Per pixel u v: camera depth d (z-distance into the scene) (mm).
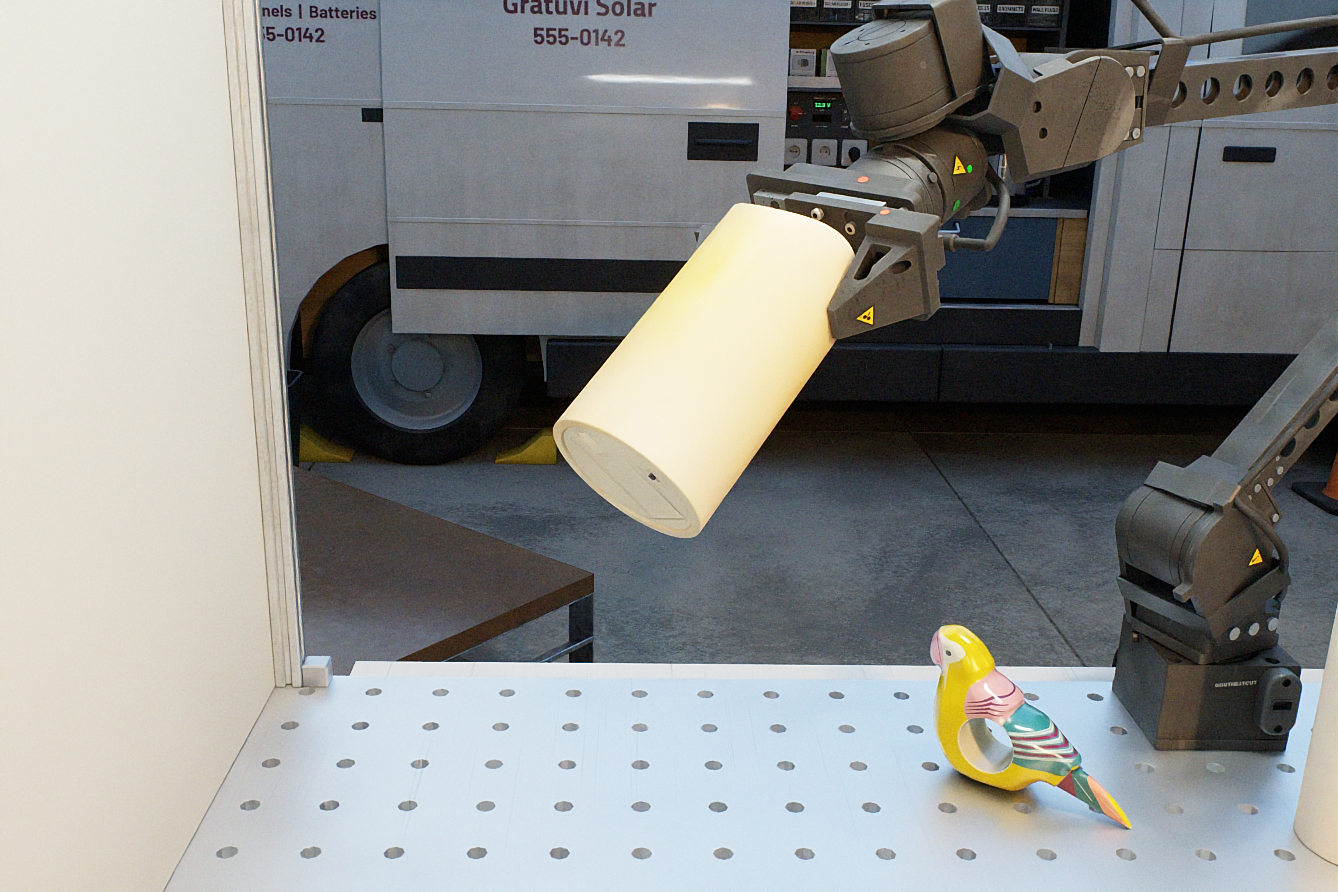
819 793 853
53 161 585
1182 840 813
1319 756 795
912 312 618
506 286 3907
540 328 3958
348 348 4016
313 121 3788
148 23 697
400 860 773
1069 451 4504
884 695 983
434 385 4083
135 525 689
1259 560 877
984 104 712
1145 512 893
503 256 3885
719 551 3546
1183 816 838
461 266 3883
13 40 545
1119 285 3998
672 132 3795
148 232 702
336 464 4170
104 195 642
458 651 2039
